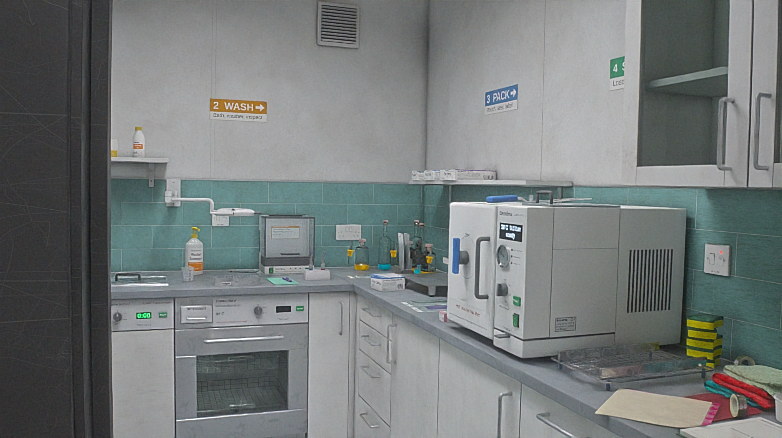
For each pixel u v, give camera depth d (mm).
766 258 1643
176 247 3326
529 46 2731
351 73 3609
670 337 1880
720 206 1785
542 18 2634
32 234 375
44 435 382
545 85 2620
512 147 2866
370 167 3679
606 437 1353
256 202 3458
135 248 3255
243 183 3428
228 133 3393
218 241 3399
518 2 2813
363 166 3664
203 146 3352
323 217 3592
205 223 3371
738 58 1363
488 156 3073
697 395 1444
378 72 3665
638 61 1658
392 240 3743
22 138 370
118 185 3210
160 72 3256
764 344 1645
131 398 2732
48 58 372
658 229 1841
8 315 372
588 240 1756
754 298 1676
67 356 385
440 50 3592
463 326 2158
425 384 2274
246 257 3455
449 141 3482
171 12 3258
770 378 1423
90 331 445
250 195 3445
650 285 1842
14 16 365
